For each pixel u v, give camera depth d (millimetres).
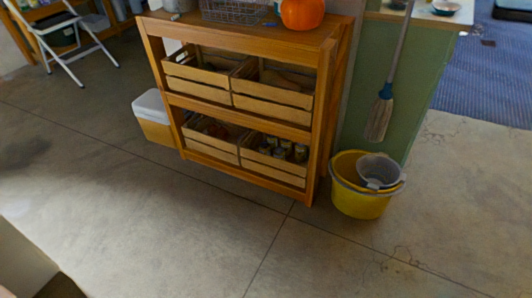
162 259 1445
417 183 1722
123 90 2580
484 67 2622
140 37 3391
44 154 2024
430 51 1238
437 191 1676
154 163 1921
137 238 1533
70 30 2933
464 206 1598
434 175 1761
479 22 3327
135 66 2890
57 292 1350
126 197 1729
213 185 1769
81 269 1424
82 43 3061
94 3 3316
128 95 2519
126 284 1364
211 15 1274
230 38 1159
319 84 1105
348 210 1553
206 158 1798
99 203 1705
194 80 1556
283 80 1438
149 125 1949
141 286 1355
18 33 2774
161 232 1553
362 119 1601
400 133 1549
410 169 1802
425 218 1554
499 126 2054
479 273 1340
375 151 1697
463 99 2290
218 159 1783
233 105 1449
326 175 1785
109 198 1728
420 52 1258
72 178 1854
